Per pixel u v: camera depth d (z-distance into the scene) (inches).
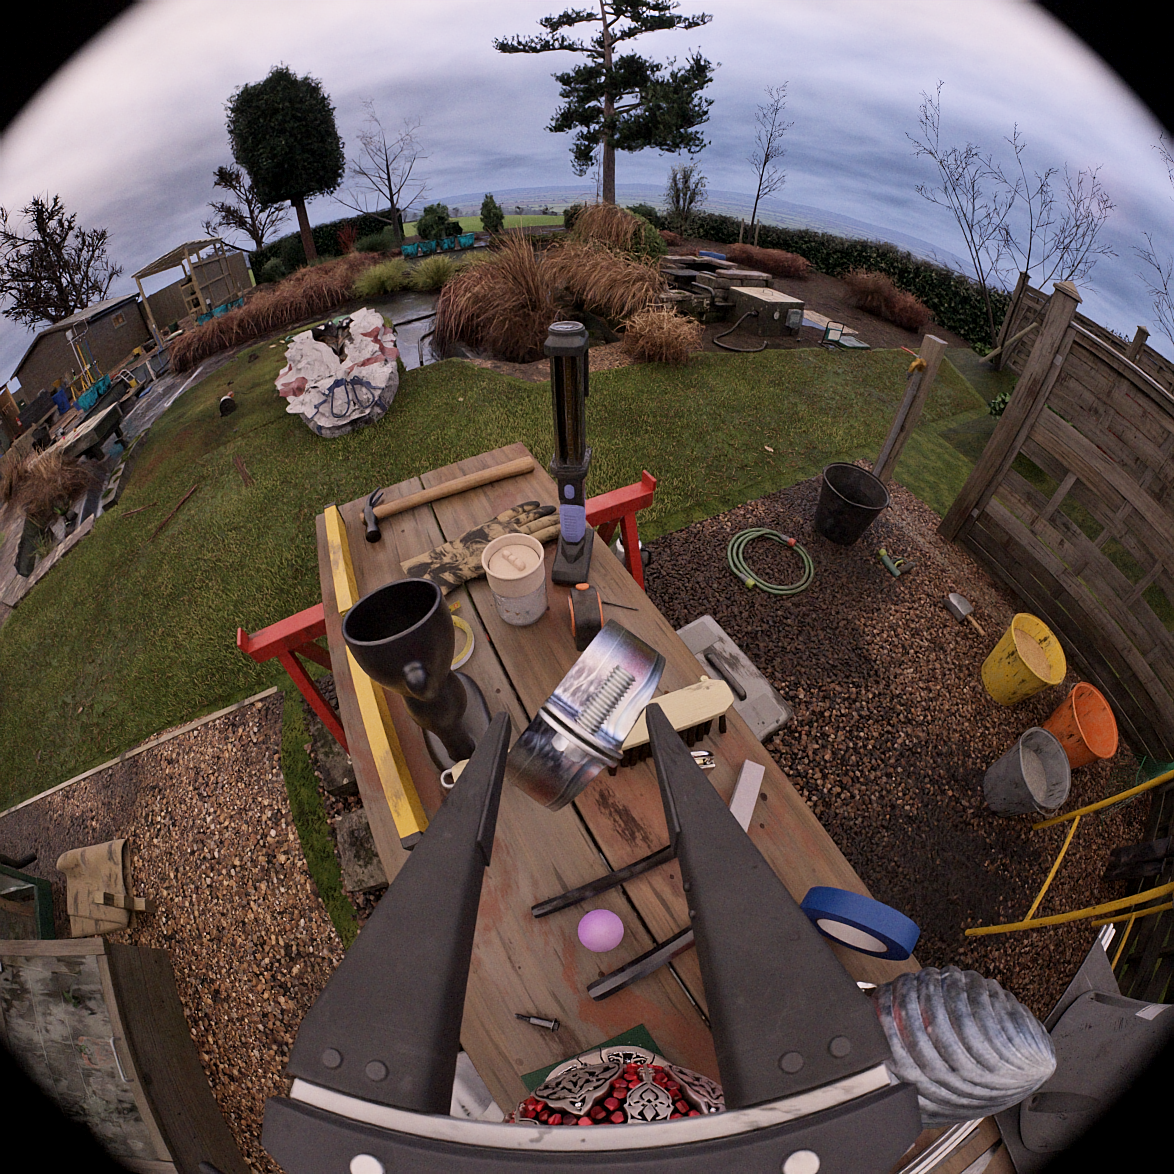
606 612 23.67
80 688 47.38
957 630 55.45
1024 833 33.91
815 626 57.06
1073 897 25.56
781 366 118.64
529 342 122.67
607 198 498.95
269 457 90.25
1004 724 44.37
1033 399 42.43
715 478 78.46
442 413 96.83
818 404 102.21
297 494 78.67
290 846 38.11
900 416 64.46
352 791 42.28
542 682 21.03
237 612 59.59
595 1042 10.81
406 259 324.22
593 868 15.50
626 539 34.72
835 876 14.43
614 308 121.27
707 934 2.86
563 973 12.71
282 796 41.85
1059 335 33.34
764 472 80.31
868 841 37.97
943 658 52.38
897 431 66.67
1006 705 46.05
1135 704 35.42
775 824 16.25
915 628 56.16
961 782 40.38
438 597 13.51
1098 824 30.61
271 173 256.81
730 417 94.36
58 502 108.27
